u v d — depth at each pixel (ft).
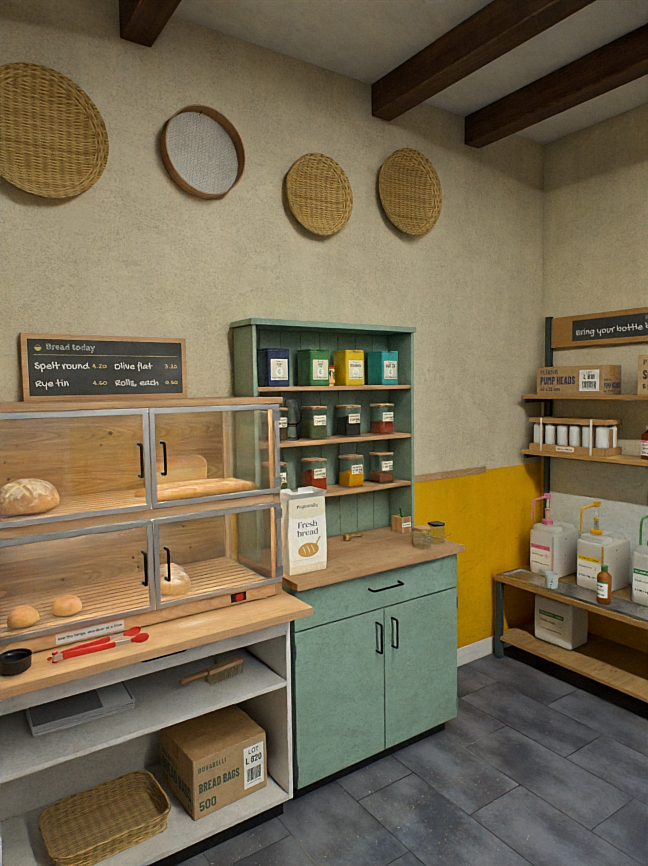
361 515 9.551
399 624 8.145
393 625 8.084
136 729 6.125
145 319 7.501
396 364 9.170
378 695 7.997
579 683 10.364
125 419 7.354
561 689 10.171
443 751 8.504
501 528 11.593
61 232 6.904
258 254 8.341
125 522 6.081
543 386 11.118
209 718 7.594
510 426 11.587
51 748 5.823
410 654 8.291
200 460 7.520
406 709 8.302
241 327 7.930
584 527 11.336
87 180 6.890
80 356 6.989
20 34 6.567
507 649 11.739
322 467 9.076
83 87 6.956
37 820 6.827
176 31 7.533
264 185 8.338
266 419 8.488
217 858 6.634
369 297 9.481
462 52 7.721
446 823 7.106
